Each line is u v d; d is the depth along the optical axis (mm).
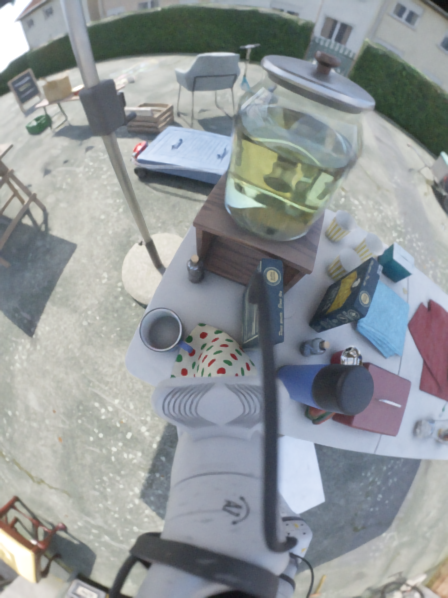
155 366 477
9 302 1165
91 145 1600
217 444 123
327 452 1110
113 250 1321
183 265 540
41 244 1296
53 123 1768
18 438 934
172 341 491
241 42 2327
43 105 1257
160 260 1175
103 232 1350
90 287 1250
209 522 68
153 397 129
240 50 2551
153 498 966
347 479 1059
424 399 500
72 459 969
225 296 529
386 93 2157
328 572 787
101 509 894
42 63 2330
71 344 1154
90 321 1200
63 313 1194
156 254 1083
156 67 2369
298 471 608
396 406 403
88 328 1188
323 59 104
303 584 751
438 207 1921
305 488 591
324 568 808
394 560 742
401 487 1026
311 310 538
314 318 515
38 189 1432
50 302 1201
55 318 1180
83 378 1114
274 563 51
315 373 309
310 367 346
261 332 71
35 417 1002
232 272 530
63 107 1911
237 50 2565
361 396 233
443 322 550
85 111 302
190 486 94
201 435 131
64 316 1190
